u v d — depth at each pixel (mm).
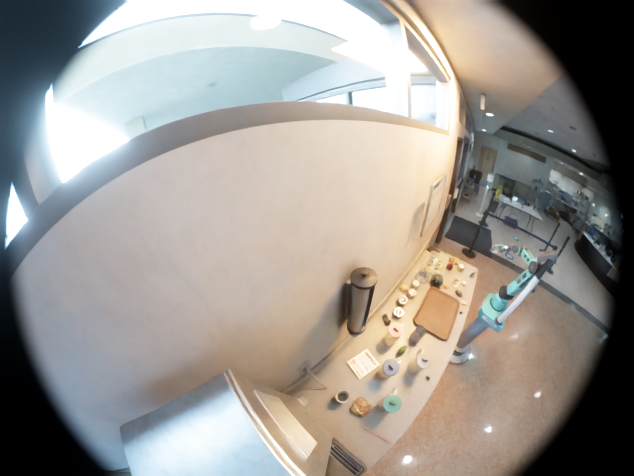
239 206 256
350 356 954
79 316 95
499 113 1321
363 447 488
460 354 1306
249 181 249
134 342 182
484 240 2887
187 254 224
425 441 753
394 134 458
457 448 548
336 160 350
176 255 211
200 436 150
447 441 661
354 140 358
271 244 330
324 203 381
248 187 252
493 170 5264
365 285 519
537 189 3516
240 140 210
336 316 703
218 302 294
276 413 289
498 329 810
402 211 741
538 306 1280
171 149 166
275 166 267
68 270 80
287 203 316
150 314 200
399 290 1314
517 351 1022
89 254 107
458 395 1010
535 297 1423
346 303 685
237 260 292
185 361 277
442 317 1026
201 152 182
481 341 1381
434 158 856
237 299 324
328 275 516
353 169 398
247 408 219
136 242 160
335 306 649
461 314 998
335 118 324
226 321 324
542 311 1176
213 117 184
